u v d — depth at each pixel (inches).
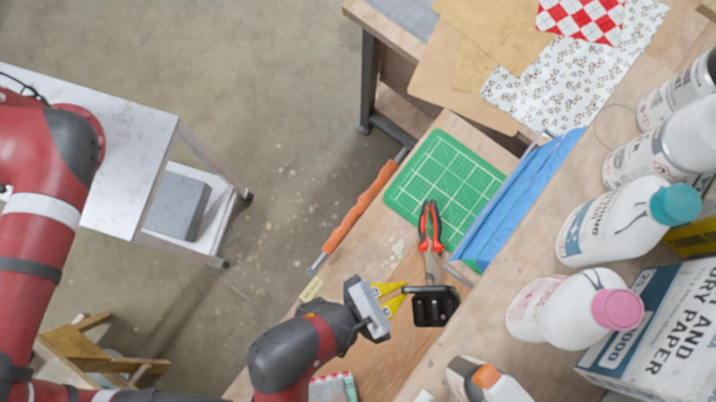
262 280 83.43
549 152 34.62
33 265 31.85
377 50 62.35
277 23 91.41
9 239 32.00
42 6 91.41
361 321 36.02
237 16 91.55
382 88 82.92
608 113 28.10
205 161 62.98
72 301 82.45
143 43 90.41
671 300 21.98
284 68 89.92
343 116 88.52
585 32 53.13
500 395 16.85
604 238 21.28
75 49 90.05
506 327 26.02
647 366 20.16
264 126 88.02
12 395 30.06
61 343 59.80
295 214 85.41
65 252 34.02
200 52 90.25
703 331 18.58
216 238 76.52
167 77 89.35
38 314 31.71
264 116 88.33
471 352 25.78
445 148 50.79
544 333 20.61
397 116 82.12
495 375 17.09
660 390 18.41
